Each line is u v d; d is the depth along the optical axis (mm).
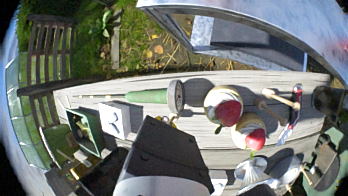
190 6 188
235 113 164
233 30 667
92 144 360
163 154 77
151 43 1079
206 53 850
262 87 202
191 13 224
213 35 709
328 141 195
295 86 166
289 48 568
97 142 314
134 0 1012
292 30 135
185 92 243
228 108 169
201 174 71
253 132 173
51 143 271
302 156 187
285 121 105
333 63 95
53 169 307
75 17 1297
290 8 121
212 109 187
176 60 1055
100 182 171
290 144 198
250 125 181
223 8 168
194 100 242
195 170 76
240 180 254
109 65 1215
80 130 371
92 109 337
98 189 152
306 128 177
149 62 1122
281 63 616
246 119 193
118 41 1143
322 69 607
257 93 207
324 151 197
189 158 88
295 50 551
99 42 1127
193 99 242
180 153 89
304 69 620
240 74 209
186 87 241
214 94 193
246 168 237
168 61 1047
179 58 1045
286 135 188
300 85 159
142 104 275
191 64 1030
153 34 1056
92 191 136
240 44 676
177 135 117
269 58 638
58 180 252
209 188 61
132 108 285
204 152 261
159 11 234
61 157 302
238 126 197
